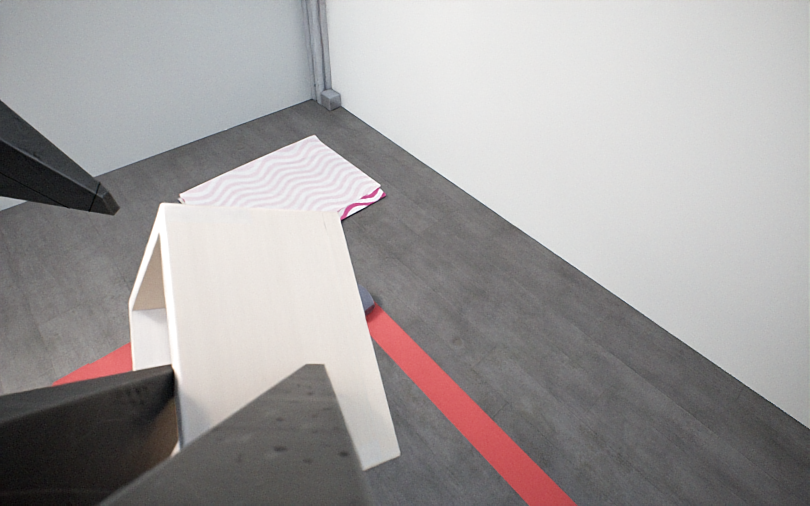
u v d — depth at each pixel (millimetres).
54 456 68
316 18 703
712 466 405
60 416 69
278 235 135
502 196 605
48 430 67
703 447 416
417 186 665
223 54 663
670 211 434
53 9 499
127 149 648
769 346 424
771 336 418
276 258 131
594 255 533
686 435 423
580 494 382
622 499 381
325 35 733
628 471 398
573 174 500
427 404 431
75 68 546
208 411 102
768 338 421
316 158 689
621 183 460
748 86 339
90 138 605
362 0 629
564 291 539
